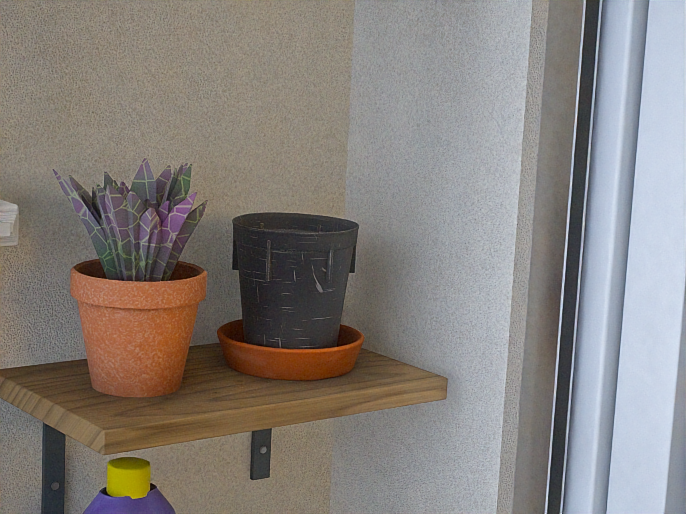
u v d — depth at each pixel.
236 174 1.429
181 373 1.275
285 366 1.317
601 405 1.333
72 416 1.194
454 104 1.375
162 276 1.253
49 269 1.330
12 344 1.321
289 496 1.534
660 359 1.291
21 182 1.300
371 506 1.513
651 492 1.310
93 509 1.278
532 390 1.349
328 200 1.499
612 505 1.347
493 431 1.365
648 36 1.277
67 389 1.262
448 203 1.391
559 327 1.319
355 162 1.494
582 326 1.339
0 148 1.283
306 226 1.408
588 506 1.349
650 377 1.301
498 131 1.332
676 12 1.252
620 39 1.281
